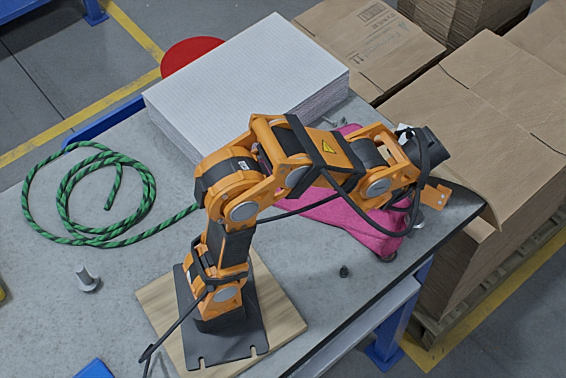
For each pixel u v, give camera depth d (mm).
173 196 1114
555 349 1826
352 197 849
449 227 1065
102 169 1151
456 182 1023
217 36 2607
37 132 2336
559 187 1625
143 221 1086
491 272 1812
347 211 1079
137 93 2436
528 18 1840
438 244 1051
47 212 1101
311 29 1882
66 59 2551
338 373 1801
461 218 1075
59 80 2485
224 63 1183
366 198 806
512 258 1861
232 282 839
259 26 1239
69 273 1033
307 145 692
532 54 1756
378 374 1797
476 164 1454
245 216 706
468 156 1467
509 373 1790
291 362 940
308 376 1160
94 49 2580
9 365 947
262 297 984
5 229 1083
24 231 1080
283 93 1137
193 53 2149
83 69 2516
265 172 719
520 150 1474
